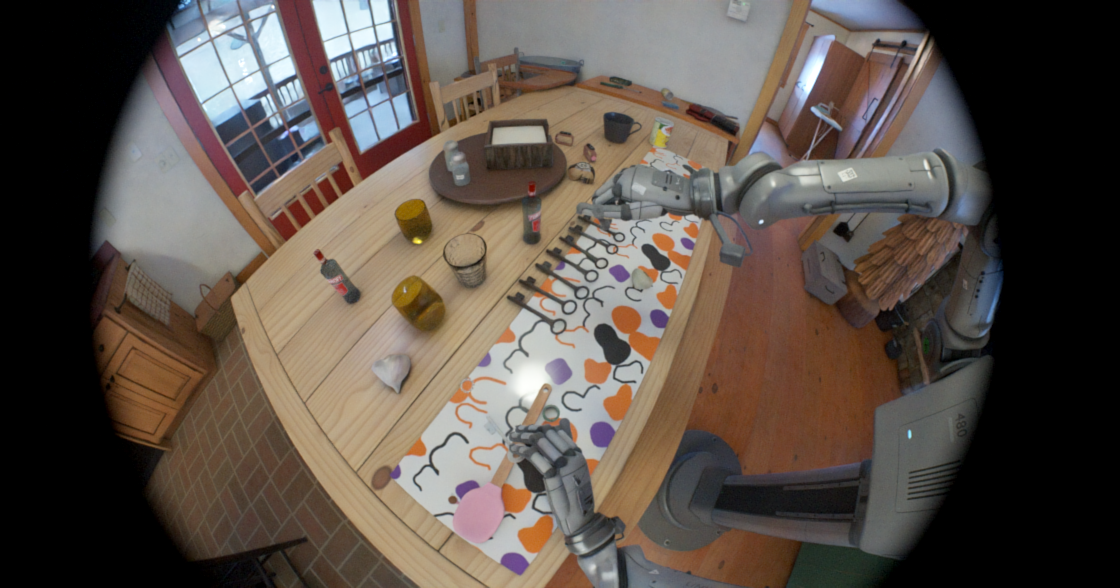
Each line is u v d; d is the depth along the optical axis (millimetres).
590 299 547
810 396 1083
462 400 423
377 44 1455
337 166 1765
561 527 246
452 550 280
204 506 505
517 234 648
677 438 649
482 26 1966
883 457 184
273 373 405
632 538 783
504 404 424
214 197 974
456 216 682
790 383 1142
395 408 406
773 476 562
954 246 549
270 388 386
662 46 1452
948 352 140
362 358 453
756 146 3009
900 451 158
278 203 668
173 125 540
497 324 512
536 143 692
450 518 309
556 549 291
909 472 125
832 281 1322
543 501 335
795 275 1612
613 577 192
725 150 1038
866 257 1223
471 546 287
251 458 770
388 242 628
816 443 920
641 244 641
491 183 705
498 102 1380
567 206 714
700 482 788
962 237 612
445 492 332
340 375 428
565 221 680
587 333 504
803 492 412
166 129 514
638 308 538
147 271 638
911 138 691
